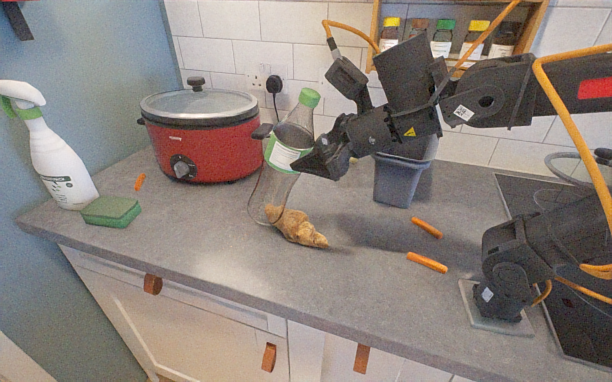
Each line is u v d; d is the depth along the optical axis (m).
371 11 0.717
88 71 0.736
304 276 0.503
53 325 0.776
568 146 0.738
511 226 0.394
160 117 0.635
